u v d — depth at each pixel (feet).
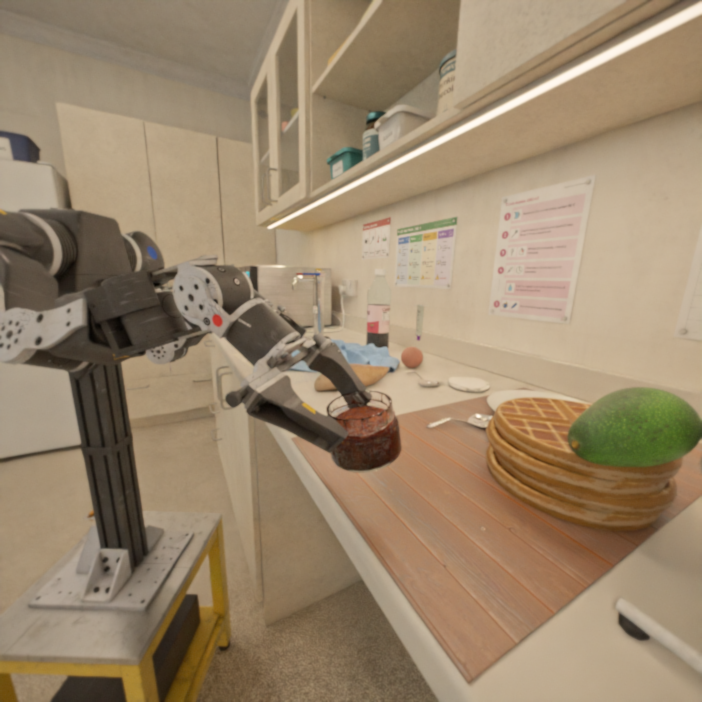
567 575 0.857
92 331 1.085
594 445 0.912
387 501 1.129
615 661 0.670
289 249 7.570
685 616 0.765
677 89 1.549
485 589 0.812
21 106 6.974
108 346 1.109
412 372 2.661
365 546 0.950
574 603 0.790
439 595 0.794
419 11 2.416
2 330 1.107
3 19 6.532
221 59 7.723
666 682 0.636
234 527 4.882
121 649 1.896
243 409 3.110
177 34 6.959
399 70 3.097
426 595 0.793
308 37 3.408
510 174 2.582
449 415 1.873
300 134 3.703
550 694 0.614
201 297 0.988
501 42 1.485
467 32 1.639
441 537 0.975
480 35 1.576
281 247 8.104
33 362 1.129
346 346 3.227
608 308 2.075
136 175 6.813
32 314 1.090
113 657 1.857
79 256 1.742
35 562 4.212
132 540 2.341
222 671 3.094
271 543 3.314
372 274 4.503
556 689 0.621
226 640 3.223
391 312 4.183
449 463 1.375
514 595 0.798
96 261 1.846
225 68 8.052
